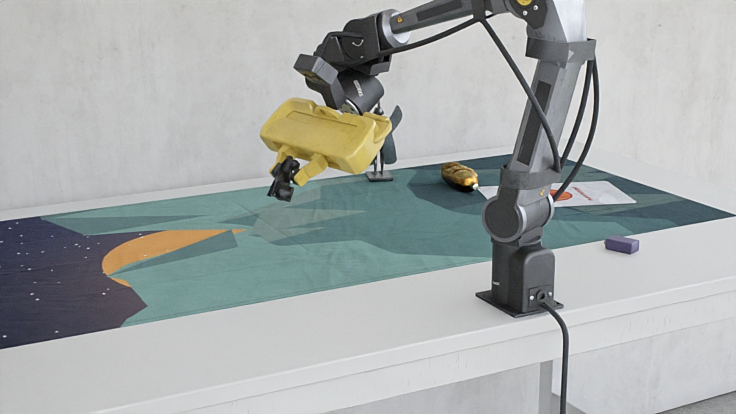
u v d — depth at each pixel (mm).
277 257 1672
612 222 1838
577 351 1494
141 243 1741
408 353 1353
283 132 1558
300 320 1430
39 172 2002
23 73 1946
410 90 2330
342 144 1475
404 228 1811
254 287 1547
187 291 1532
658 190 2031
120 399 1211
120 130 2054
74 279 1582
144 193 2030
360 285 1555
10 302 1495
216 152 2156
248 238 1763
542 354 1467
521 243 1441
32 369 1288
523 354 1452
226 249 1710
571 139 1432
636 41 2589
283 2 2146
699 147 2769
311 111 1559
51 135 1996
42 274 1603
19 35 1927
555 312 1416
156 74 2061
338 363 1309
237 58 2129
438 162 2249
